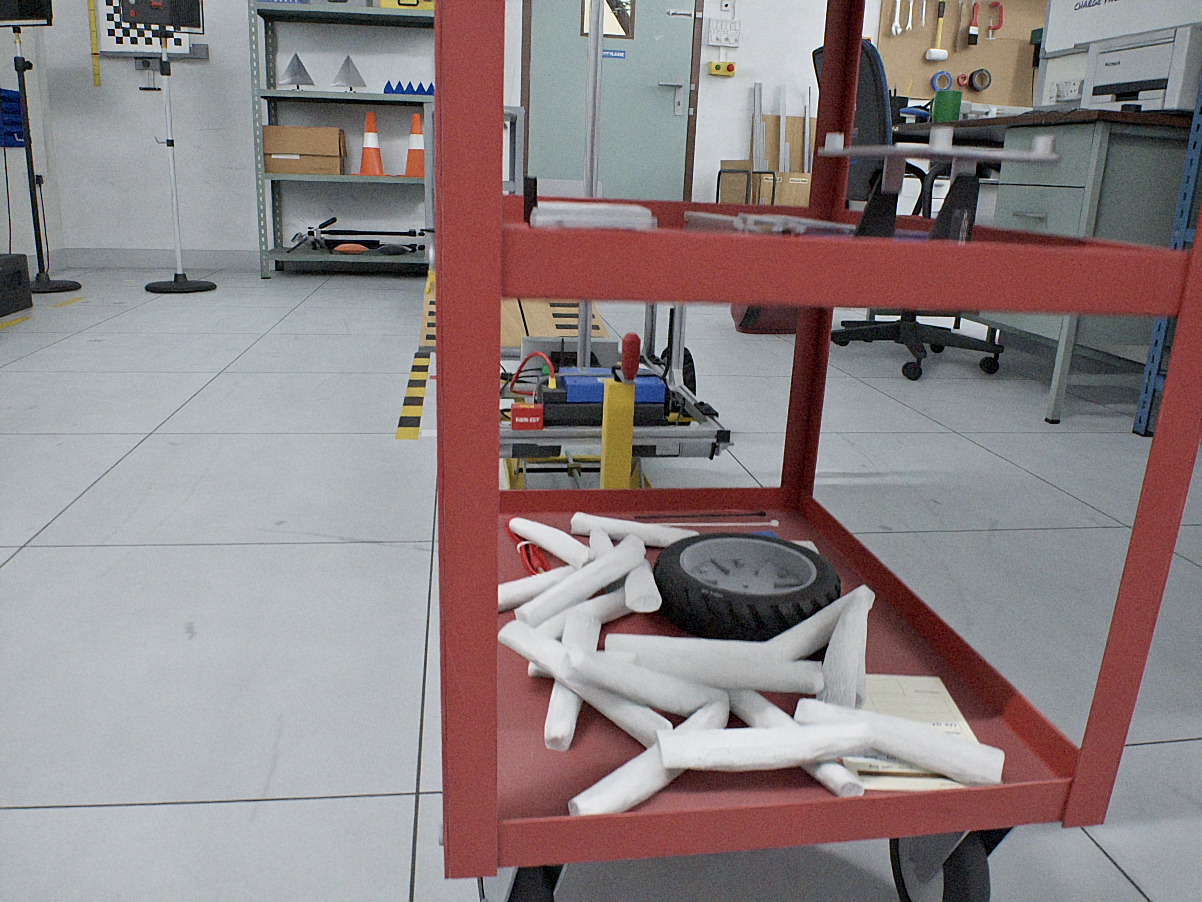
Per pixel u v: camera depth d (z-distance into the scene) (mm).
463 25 384
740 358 2918
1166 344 2276
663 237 426
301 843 761
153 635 1084
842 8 940
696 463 1832
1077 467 1911
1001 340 3427
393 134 4696
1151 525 510
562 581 786
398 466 1739
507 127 4702
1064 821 568
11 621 1097
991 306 460
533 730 646
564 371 1392
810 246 437
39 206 4329
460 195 405
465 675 475
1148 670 1093
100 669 1005
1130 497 1732
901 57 4930
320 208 4751
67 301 3546
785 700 696
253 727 917
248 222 4719
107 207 4596
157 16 3636
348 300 3815
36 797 794
